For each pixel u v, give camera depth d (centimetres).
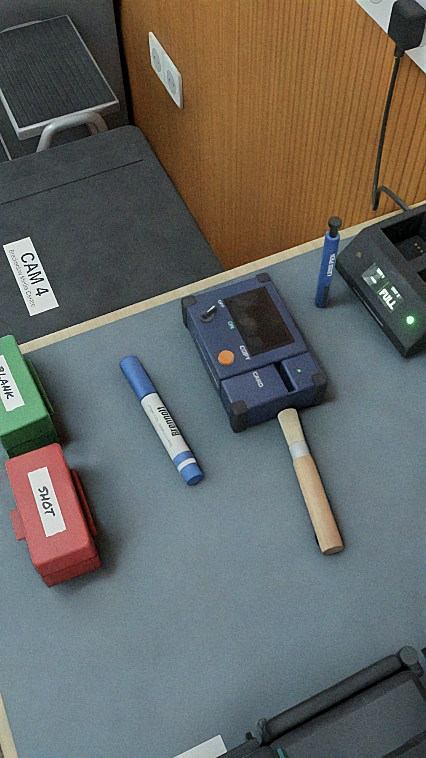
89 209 111.9
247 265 74.8
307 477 60.2
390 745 42.5
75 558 54.7
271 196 132.8
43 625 56.0
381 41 84.4
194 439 64.1
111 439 64.3
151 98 183.7
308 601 56.6
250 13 113.7
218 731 52.0
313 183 114.6
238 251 162.7
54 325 100.5
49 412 62.5
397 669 45.2
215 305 67.4
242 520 60.2
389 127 89.2
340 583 57.3
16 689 53.6
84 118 152.5
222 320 66.5
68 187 114.5
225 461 63.0
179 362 68.4
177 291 73.2
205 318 66.1
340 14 90.3
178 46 150.5
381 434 64.1
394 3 74.4
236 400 62.1
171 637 55.4
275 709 52.7
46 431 61.5
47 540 54.2
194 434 64.4
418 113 82.8
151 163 117.1
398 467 62.5
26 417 59.7
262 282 68.7
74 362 68.5
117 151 118.3
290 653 54.7
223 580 57.6
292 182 122.0
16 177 115.8
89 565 57.0
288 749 42.5
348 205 106.4
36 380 64.2
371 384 66.8
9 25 171.5
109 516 60.5
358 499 61.0
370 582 57.4
